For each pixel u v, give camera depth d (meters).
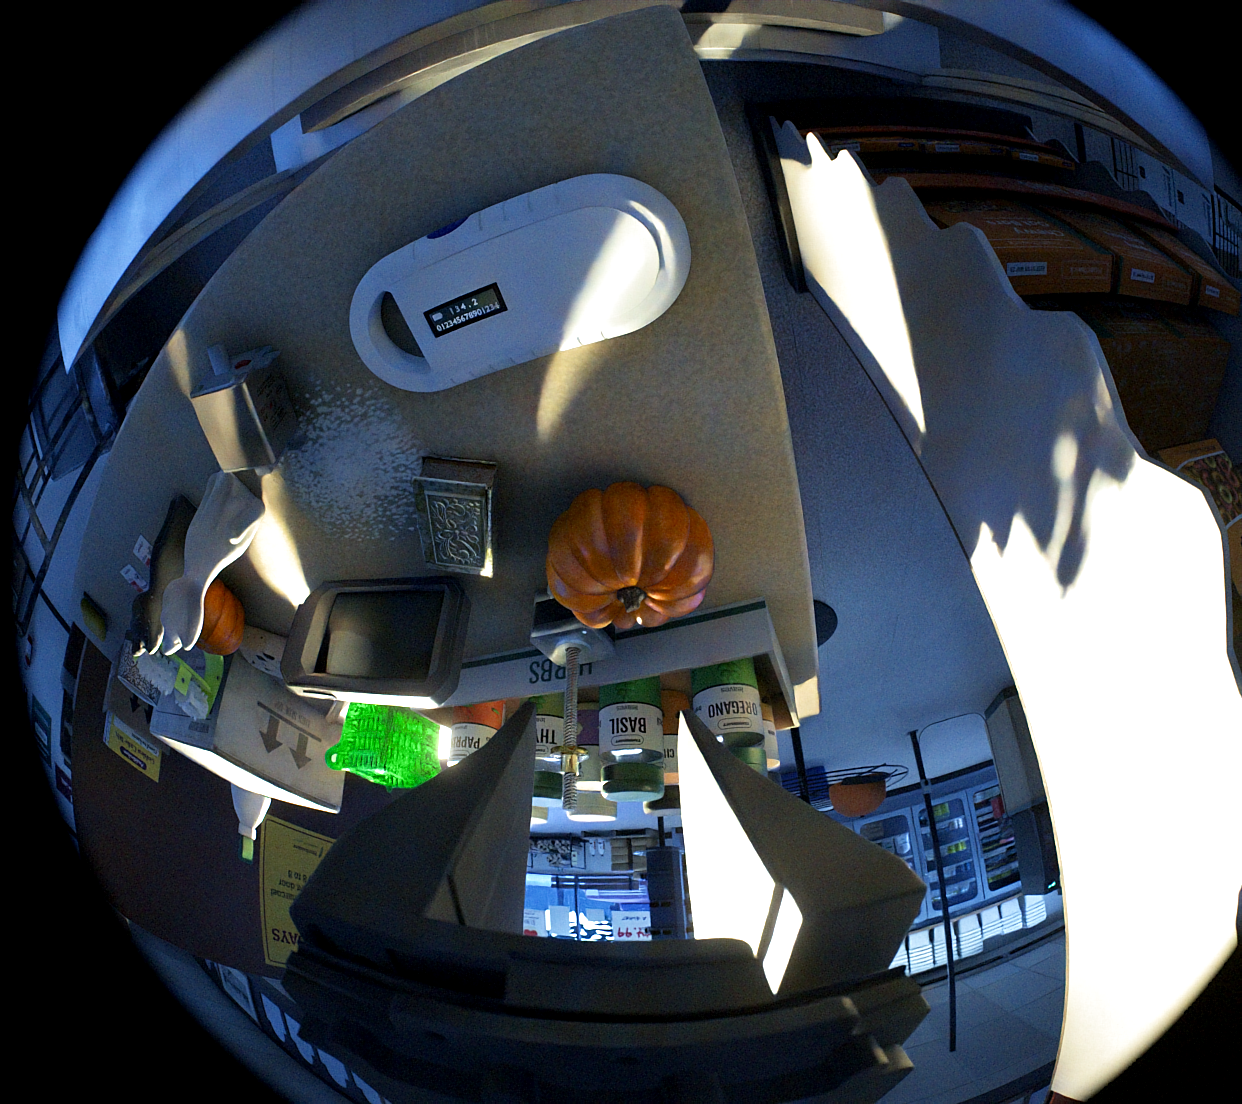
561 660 0.314
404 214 0.127
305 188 0.103
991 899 4.198
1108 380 0.161
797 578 0.321
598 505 0.220
